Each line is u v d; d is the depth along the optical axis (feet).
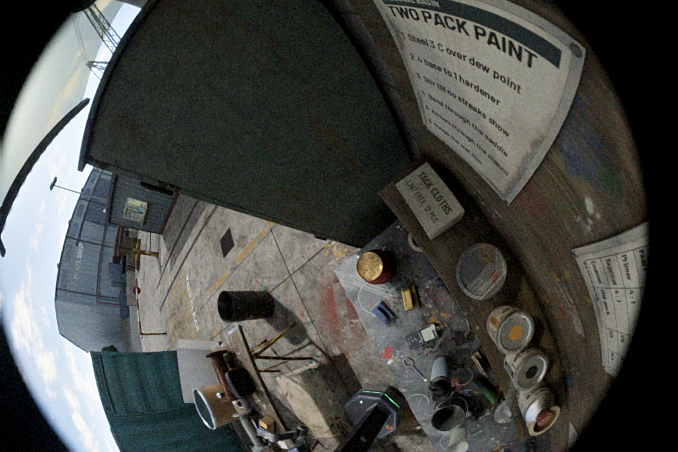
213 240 11.580
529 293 0.922
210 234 11.975
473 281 1.038
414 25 0.407
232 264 9.888
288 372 6.766
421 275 2.557
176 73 0.705
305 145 1.610
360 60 1.130
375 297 2.874
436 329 2.213
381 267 2.408
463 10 0.197
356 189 2.467
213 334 10.184
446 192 1.274
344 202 2.577
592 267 0.222
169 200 18.449
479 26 0.208
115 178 12.108
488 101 0.442
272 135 1.393
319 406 5.720
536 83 0.193
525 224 0.705
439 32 0.354
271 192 1.865
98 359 4.674
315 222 2.638
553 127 0.231
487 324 1.079
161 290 18.350
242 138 1.294
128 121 0.724
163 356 8.452
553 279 0.574
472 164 0.910
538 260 0.698
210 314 10.610
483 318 1.120
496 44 0.215
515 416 0.610
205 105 0.967
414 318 2.483
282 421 3.729
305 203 2.235
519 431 0.484
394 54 0.708
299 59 0.990
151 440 3.911
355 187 2.423
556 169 0.313
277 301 7.687
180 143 1.065
